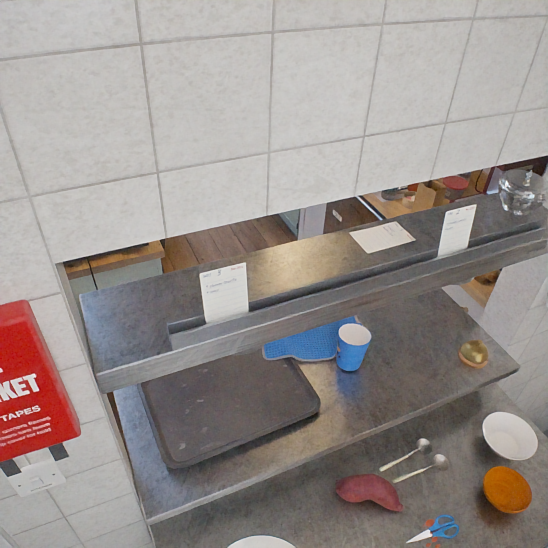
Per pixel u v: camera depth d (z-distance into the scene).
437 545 1.106
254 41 0.533
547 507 1.177
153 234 0.640
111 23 0.463
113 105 0.514
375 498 1.139
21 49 0.444
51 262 0.602
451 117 0.728
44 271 0.606
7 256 0.572
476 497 1.196
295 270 0.943
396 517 1.155
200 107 0.556
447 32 0.628
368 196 2.301
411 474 1.230
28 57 0.451
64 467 0.879
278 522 1.140
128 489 1.019
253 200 0.673
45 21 0.438
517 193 1.067
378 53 0.606
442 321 1.483
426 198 2.035
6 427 0.695
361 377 1.312
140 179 0.582
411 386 1.294
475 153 0.802
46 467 0.843
